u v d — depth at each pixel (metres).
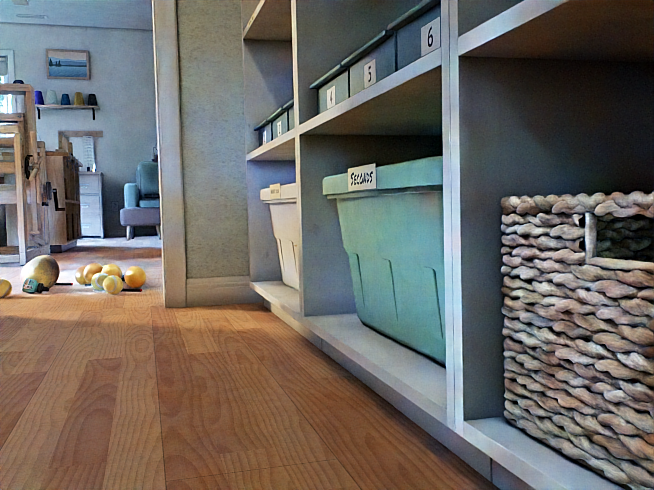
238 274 2.063
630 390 0.474
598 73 0.688
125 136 7.840
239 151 2.048
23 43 7.515
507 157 0.665
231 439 0.845
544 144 0.675
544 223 0.569
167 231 1.991
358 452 0.789
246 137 1.954
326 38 1.308
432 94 0.866
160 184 1.991
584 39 0.595
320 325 1.216
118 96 7.801
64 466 0.772
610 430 0.505
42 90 7.585
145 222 6.757
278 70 1.970
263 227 1.978
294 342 1.442
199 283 2.026
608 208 0.489
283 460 0.770
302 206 1.309
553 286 0.562
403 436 0.840
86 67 7.687
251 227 1.969
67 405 1.015
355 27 1.323
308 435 0.852
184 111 2.000
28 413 0.981
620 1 0.485
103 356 1.352
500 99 0.660
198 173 2.018
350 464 0.753
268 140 1.800
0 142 4.096
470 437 0.650
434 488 0.685
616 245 0.677
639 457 0.477
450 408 0.691
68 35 7.634
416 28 0.823
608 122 0.694
